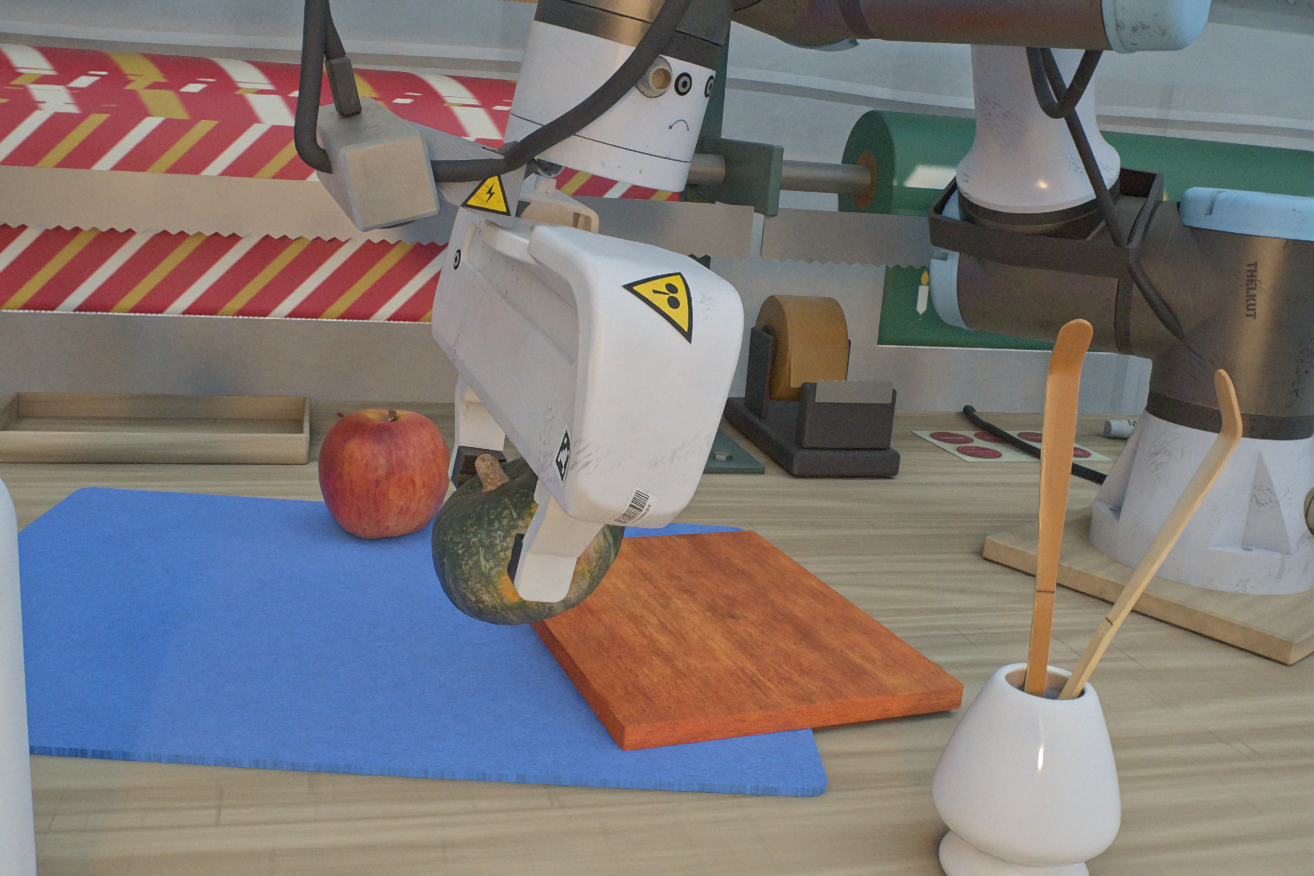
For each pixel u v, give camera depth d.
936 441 1.005
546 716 0.497
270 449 0.807
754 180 0.817
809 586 0.630
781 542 0.737
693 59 0.400
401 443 0.653
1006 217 0.695
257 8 1.017
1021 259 0.704
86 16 0.990
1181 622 0.647
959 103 1.184
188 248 0.764
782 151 0.786
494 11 1.057
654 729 0.476
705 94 0.412
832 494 0.841
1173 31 0.391
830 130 1.158
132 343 1.062
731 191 0.862
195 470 0.786
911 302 0.895
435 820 0.425
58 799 0.418
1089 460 0.984
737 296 0.373
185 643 0.535
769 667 0.532
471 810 0.433
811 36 0.474
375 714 0.487
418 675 0.523
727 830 0.433
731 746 0.484
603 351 0.349
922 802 0.461
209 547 0.648
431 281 0.804
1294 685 0.588
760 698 0.503
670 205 0.803
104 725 0.462
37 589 0.578
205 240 0.765
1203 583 0.669
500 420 0.428
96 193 0.720
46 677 0.494
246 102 0.761
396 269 0.797
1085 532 0.752
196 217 0.737
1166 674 0.590
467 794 0.443
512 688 0.519
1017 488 0.890
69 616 0.552
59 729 0.456
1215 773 0.498
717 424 0.368
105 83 0.742
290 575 0.619
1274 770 0.503
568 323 0.389
